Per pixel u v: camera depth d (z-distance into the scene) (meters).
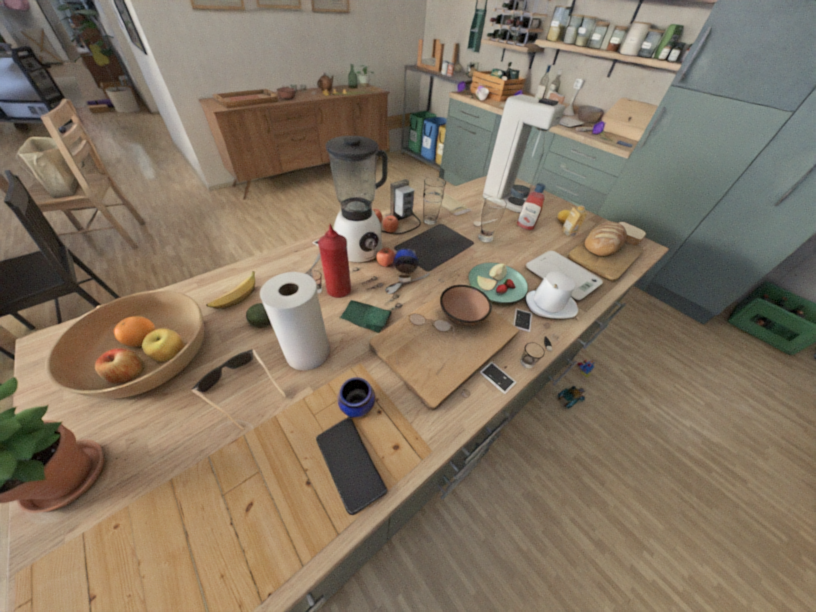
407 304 0.940
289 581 0.490
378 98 3.282
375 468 0.606
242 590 0.478
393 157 4.074
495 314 0.904
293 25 2.793
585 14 2.415
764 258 1.810
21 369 0.711
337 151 0.807
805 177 1.542
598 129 2.259
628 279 1.098
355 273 1.025
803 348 2.018
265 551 0.513
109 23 3.931
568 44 2.443
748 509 1.412
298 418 0.673
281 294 0.645
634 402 1.766
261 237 2.645
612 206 2.327
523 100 1.150
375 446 0.643
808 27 1.377
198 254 2.434
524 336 0.881
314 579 0.494
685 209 1.999
